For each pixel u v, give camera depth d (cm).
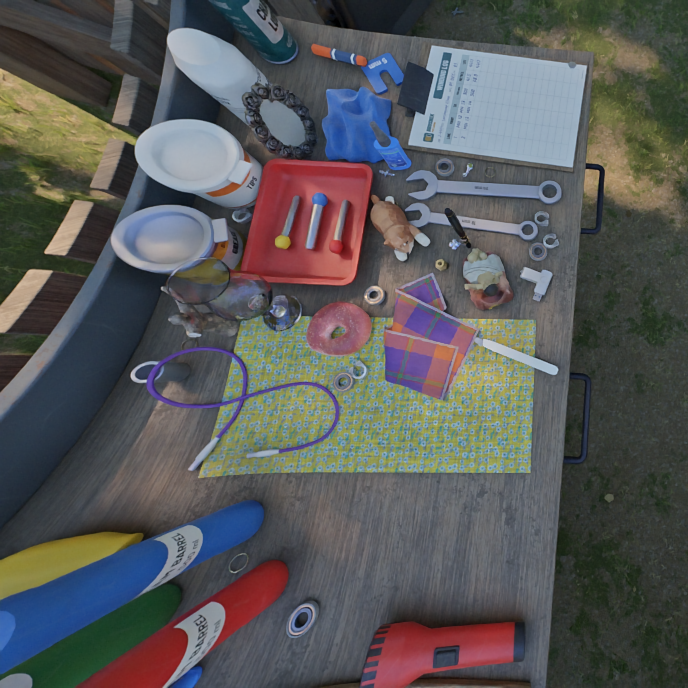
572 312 68.5
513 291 69.2
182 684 56.3
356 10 130.3
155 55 81.4
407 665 52.9
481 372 65.8
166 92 69.1
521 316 68.2
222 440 63.0
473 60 78.7
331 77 77.9
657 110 161.5
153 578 49.3
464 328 67.2
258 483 61.9
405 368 64.8
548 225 72.0
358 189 72.5
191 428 63.6
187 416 63.9
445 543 60.4
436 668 53.7
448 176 73.8
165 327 66.9
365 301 68.3
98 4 131.0
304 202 71.8
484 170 74.2
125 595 47.8
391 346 64.9
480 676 57.1
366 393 64.8
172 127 65.7
